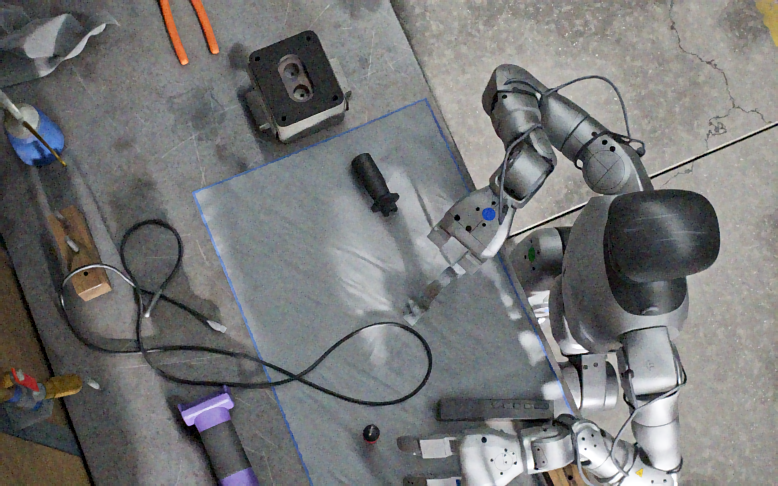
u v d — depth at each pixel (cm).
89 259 186.9
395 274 192.2
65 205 194.4
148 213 194.2
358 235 193.5
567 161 290.6
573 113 176.1
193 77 199.3
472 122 292.6
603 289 170.4
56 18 196.5
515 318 190.8
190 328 190.2
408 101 198.7
